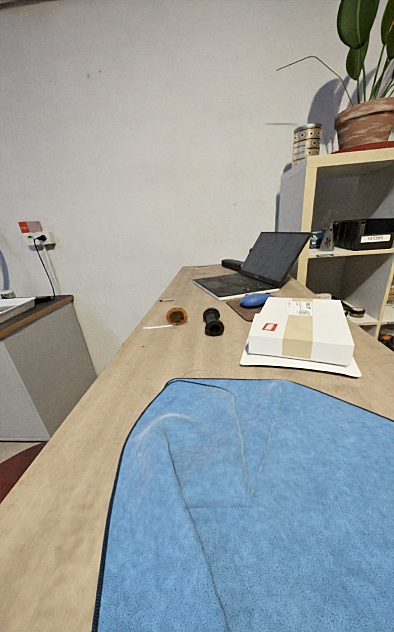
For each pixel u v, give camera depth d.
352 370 0.377
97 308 1.723
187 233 1.466
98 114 1.247
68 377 1.611
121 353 0.505
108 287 1.650
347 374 0.369
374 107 0.860
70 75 1.189
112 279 1.623
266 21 1.065
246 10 1.055
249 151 1.270
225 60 1.128
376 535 0.190
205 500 0.213
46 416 1.396
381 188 1.045
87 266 1.597
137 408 0.348
